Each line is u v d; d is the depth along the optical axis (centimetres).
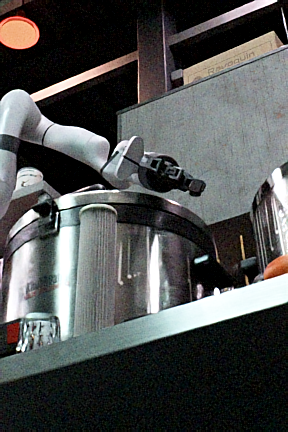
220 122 227.6
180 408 118.7
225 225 205.5
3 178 167.7
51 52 413.1
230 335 102.3
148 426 123.3
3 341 131.4
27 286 138.4
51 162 529.2
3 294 145.3
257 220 135.7
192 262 144.4
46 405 116.2
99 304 117.1
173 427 123.9
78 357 106.8
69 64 415.2
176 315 103.5
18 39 372.8
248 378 111.9
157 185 147.9
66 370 108.0
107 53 410.4
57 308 131.6
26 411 117.5
